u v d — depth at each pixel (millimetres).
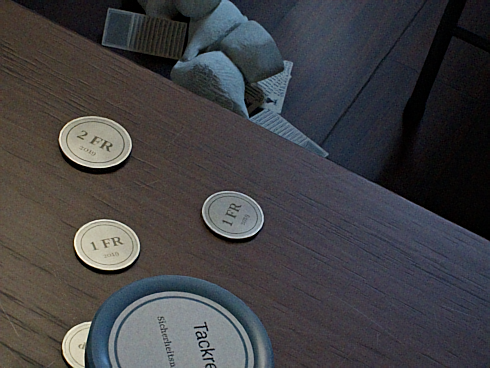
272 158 497
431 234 485
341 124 1745
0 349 414
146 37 1771
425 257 476
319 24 1886
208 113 508
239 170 490
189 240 461
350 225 480
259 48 1686
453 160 1737
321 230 476
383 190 497
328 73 1814
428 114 1793
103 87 507
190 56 1743
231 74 1682
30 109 491
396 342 446
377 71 1837
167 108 506
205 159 490
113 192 470
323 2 1924
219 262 456
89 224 455
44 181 467
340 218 482
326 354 437
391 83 1824
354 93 1795
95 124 489
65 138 481
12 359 412
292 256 464
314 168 498
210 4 1736
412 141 1748
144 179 477
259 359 392
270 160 496
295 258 464
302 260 464
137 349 386
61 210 459
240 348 395
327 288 457
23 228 450
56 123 489
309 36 1863
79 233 452
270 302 448
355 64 1839
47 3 1805
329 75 1811
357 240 476
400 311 456
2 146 475
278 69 1714
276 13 1885
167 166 484
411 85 1829
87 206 463
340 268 465
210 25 1748
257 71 1693
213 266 454
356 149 1717
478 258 481
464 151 1754
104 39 1765
